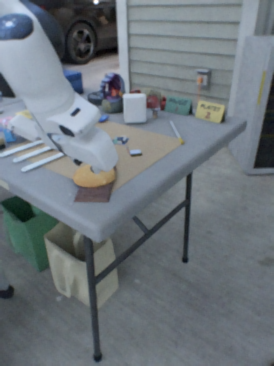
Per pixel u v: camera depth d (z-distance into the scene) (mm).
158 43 2731
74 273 1266
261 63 1857
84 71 5435
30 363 1107
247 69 2076
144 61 2913
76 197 669
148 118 1104
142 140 937
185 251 1451
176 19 2524
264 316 1236
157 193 727
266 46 1782
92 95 1294
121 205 651
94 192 684
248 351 1118
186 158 827
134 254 1556
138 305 1299
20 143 948
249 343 1144
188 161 816
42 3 5103
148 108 1201
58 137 596
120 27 2874
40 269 1472
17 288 1396
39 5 5075
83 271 1221
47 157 858
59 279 1345
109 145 567
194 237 1650
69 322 1242
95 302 953
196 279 1407
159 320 1236
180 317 1245
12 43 428
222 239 1629
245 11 2152
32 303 1325
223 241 1616
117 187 712
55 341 1175
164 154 851
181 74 2715
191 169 833
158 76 2885
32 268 1497
